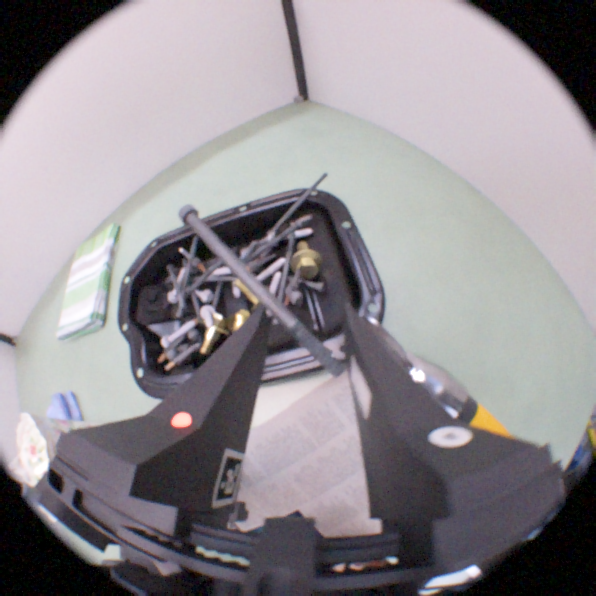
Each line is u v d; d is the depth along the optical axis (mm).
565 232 188
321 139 414
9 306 307
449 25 117
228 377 61
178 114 377
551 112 100
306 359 209
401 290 272
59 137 219
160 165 448
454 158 321
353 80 358
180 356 238
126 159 376
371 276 230
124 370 280
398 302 267
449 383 174
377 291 223
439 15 111
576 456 395
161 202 409
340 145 398
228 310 286
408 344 247
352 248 245
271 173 386
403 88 291
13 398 262
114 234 381
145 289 293
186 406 52
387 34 206
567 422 144
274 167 392
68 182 303
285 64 402
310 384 246
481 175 293
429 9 111
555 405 164
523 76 98
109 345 300
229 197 376
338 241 260
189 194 400
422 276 275
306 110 483
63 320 318
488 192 302
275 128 457
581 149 90
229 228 296
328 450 215
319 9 225
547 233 225
